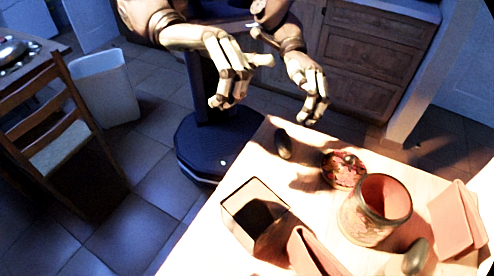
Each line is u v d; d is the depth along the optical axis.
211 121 1.501
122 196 1.457
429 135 1.754
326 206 0.438
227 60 0.322
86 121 1.150
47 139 0.970
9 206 1.391
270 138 0.552
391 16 1.247
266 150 0.529
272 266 0.372
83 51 2.746
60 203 1.418
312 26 1.520
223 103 0.348
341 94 1.745
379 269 0.360
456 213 0.344
